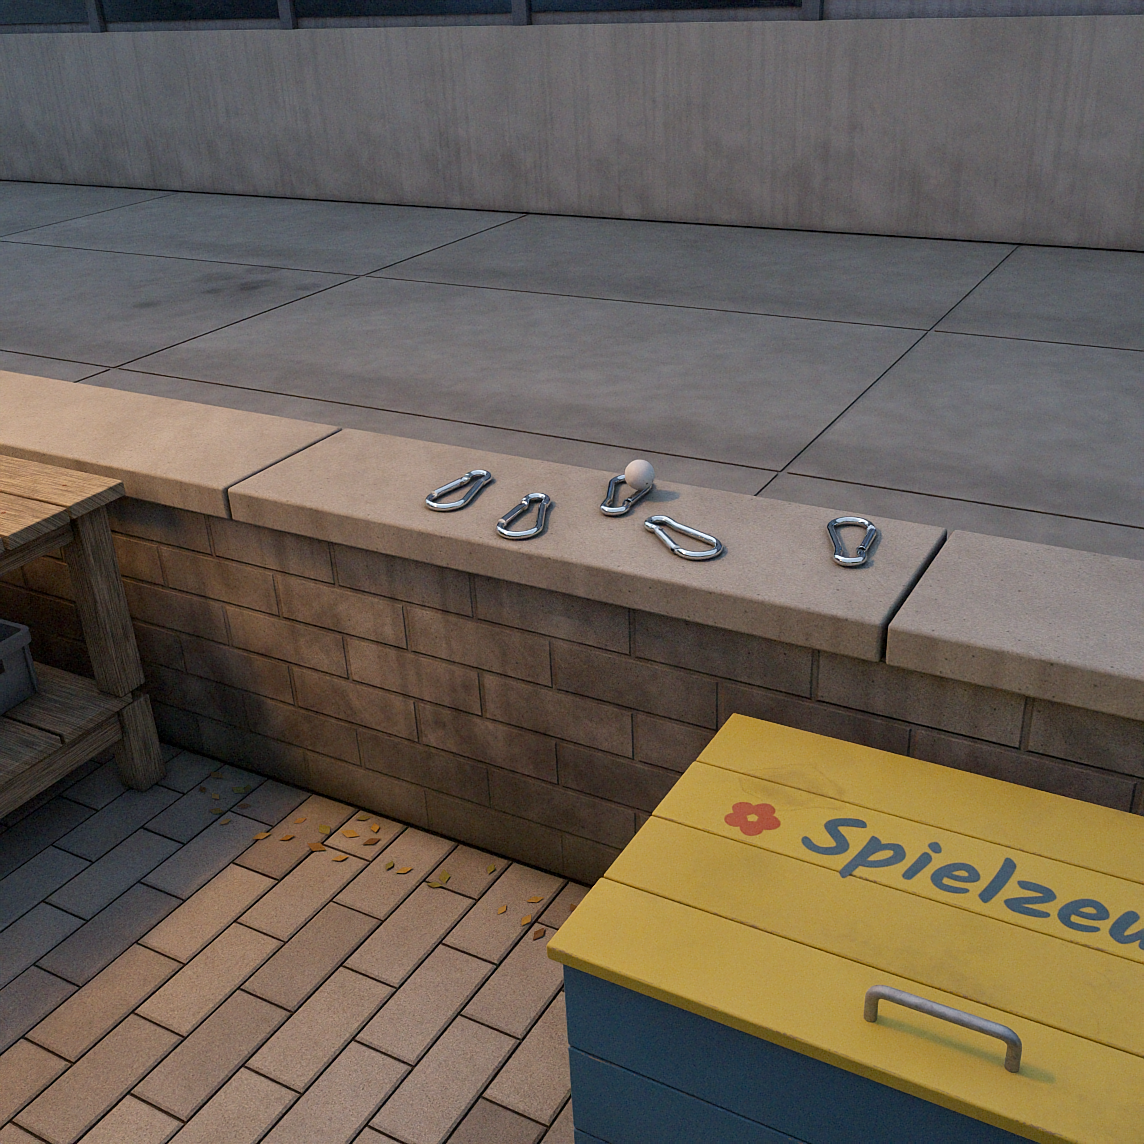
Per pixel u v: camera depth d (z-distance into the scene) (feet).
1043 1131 3.272
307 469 6.452
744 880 4.179
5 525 5.944
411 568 5.956
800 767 4.727
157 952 6.006
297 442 6.815
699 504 5.825
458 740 6.290
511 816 6.328
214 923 6.137
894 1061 3.486
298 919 6.136
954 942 3.881
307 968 5.835
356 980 5.752
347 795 6.920
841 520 5.524
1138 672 4.367
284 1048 5.415
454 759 6.363
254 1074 5.299
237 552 6.533
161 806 7.007
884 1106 3.567
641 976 3.815
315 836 6.701
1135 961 3.788
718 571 5.206
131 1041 5.489
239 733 7.177
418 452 6.595
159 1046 5.456
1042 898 4.034
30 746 6.464
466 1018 5.547
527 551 5.479
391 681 6.355
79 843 6.746
